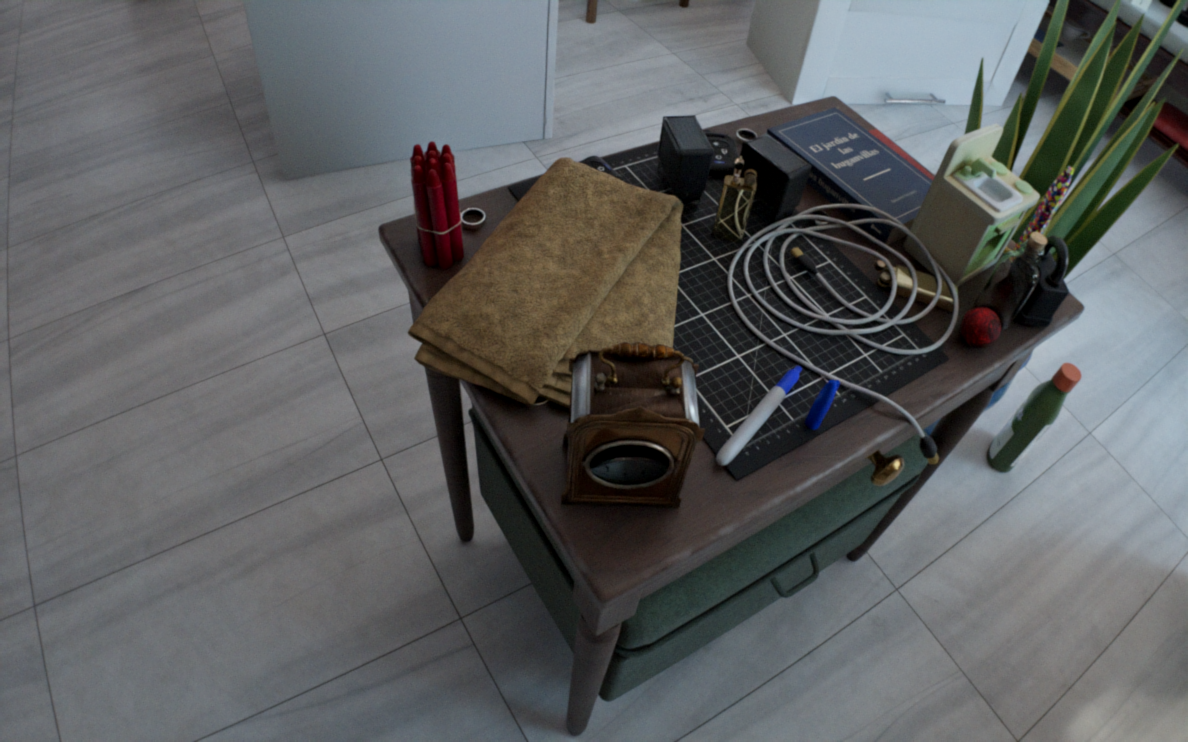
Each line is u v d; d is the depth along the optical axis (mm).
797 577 948
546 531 775
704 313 629
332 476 1161
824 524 789
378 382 1285
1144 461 1330
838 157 761
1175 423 1402
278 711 921
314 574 1054
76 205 1507
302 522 1104
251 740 891
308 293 1400
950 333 636
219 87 1837
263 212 1535
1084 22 1940
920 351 621
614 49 2099
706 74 2056
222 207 1536
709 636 909
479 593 1066
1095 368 1479
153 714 889
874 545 1173
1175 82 1770
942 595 1124
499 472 889
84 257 1408
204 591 1013
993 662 1055
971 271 689
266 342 1316
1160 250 1795
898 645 1066
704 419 560
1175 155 1876
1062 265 616
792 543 771
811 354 611
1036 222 667
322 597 1033
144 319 1320
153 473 1122
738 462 539
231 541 1069
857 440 563
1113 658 1064
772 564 767
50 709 865
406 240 655
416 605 1044
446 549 1105
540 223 632
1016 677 1040
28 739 832
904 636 1076
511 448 532
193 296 1368
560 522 498
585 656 652
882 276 666
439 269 635
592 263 607
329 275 1435
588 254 614
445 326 568
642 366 455
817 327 631
